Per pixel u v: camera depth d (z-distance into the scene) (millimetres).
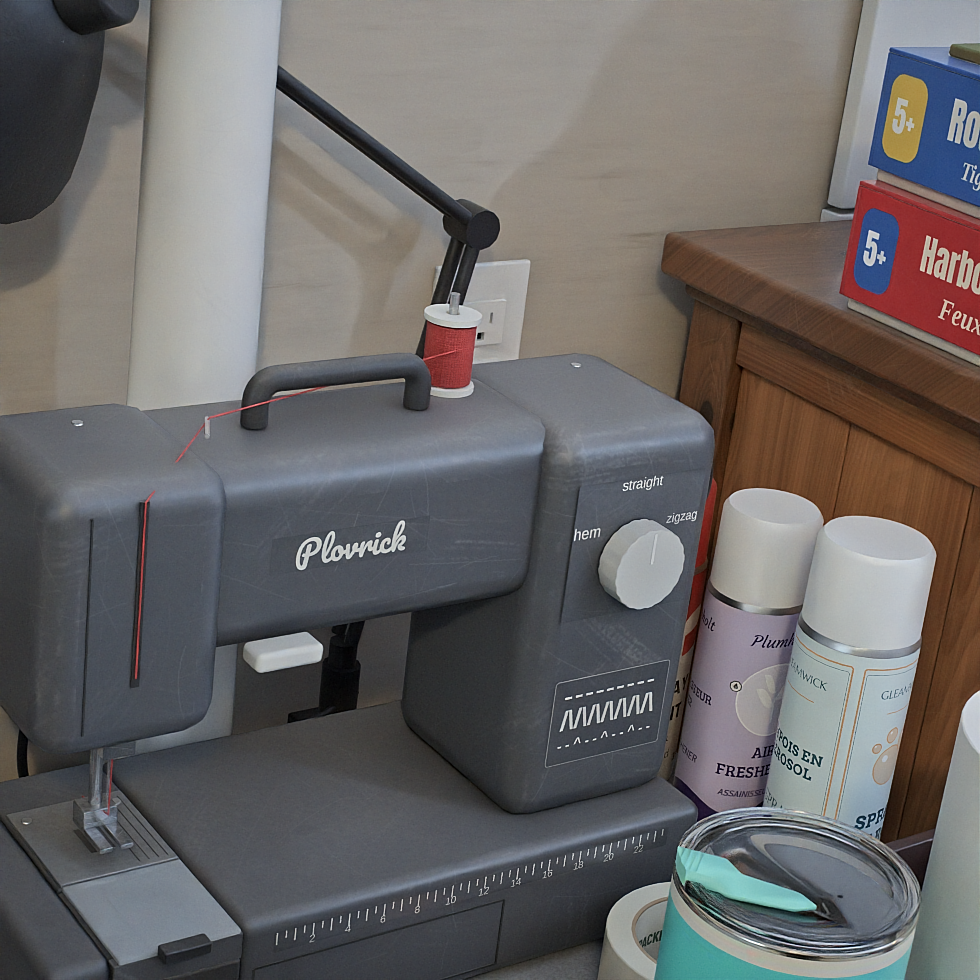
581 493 1032
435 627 1130
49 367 1161
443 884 1049
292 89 1119
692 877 766
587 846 1098
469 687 1109
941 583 1226
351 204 1232
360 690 1378
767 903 762
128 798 1084
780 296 1256
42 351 1155
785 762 1137
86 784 1089
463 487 1007
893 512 1252
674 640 1110
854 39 1405
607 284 1365
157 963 963
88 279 1154
